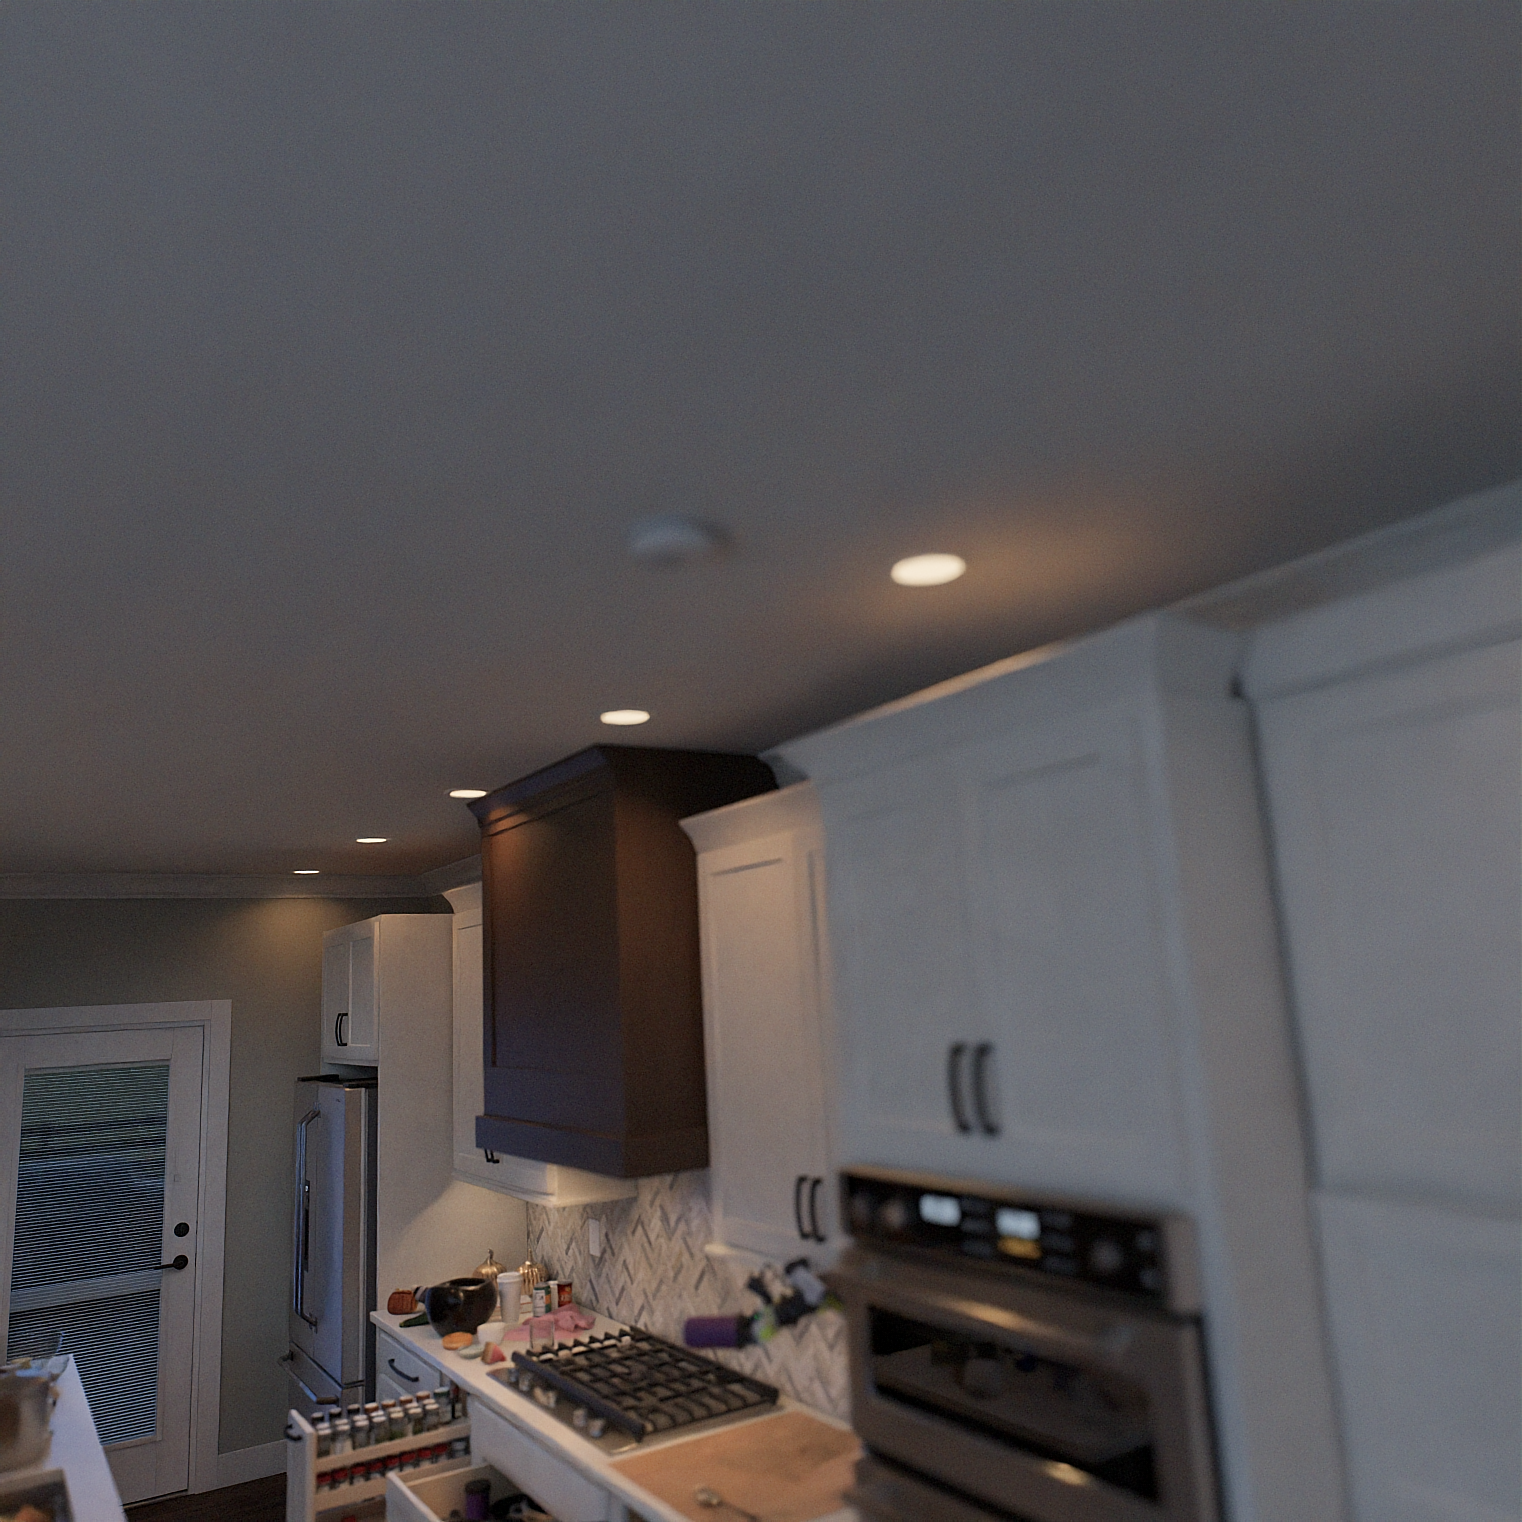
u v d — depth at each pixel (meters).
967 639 2.502
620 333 1.282
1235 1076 1.655
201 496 1.624
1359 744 1.672
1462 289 1.285
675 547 1.797
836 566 2.026
